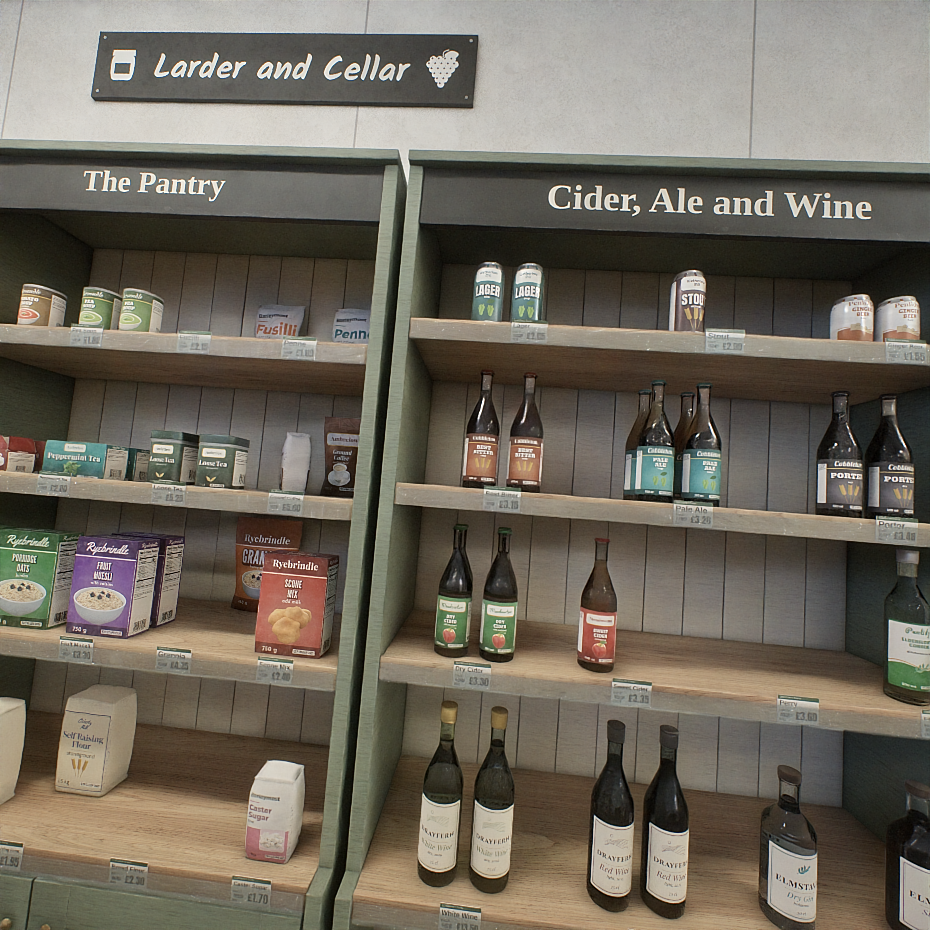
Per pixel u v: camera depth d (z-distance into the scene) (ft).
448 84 4.328
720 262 3.823
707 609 3.819
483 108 4.343
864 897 2.765
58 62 4.678
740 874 2.867
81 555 3.056
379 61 4.392
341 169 3.012
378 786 3.001
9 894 2.593
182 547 3.463
